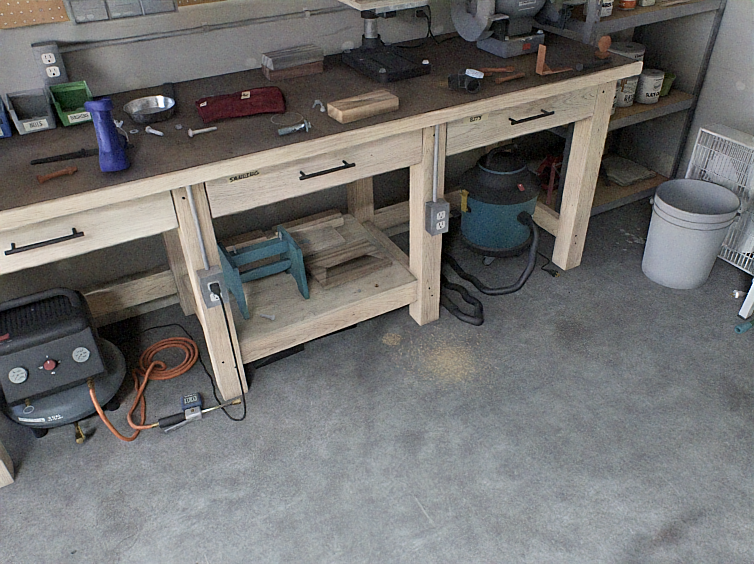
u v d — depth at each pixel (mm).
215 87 2114
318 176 1878
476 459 1938
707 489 1833
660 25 3010
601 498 1816
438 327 2452
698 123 2986
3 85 1936
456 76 2003
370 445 1993
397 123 1833
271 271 2271
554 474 1886
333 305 2233
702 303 2528
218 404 2155
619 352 2309
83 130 1834
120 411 2143
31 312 1977
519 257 2832
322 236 2582
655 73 2832
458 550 1698
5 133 1793
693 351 2303
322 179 1890
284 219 2672
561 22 2282
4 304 1888
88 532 1777
